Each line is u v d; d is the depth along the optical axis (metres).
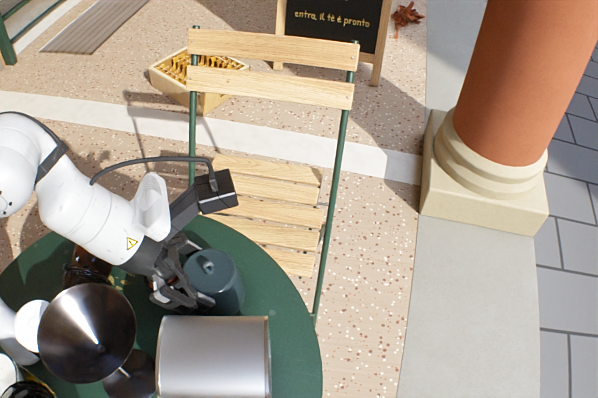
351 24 2.056
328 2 2.014
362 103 2.124
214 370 0.431
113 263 0.471
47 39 2.602
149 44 2.483
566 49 1.067
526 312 1.406
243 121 2.015
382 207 1.705
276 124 2.005
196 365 0.432
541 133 1.329
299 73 2.278
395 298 1.451
